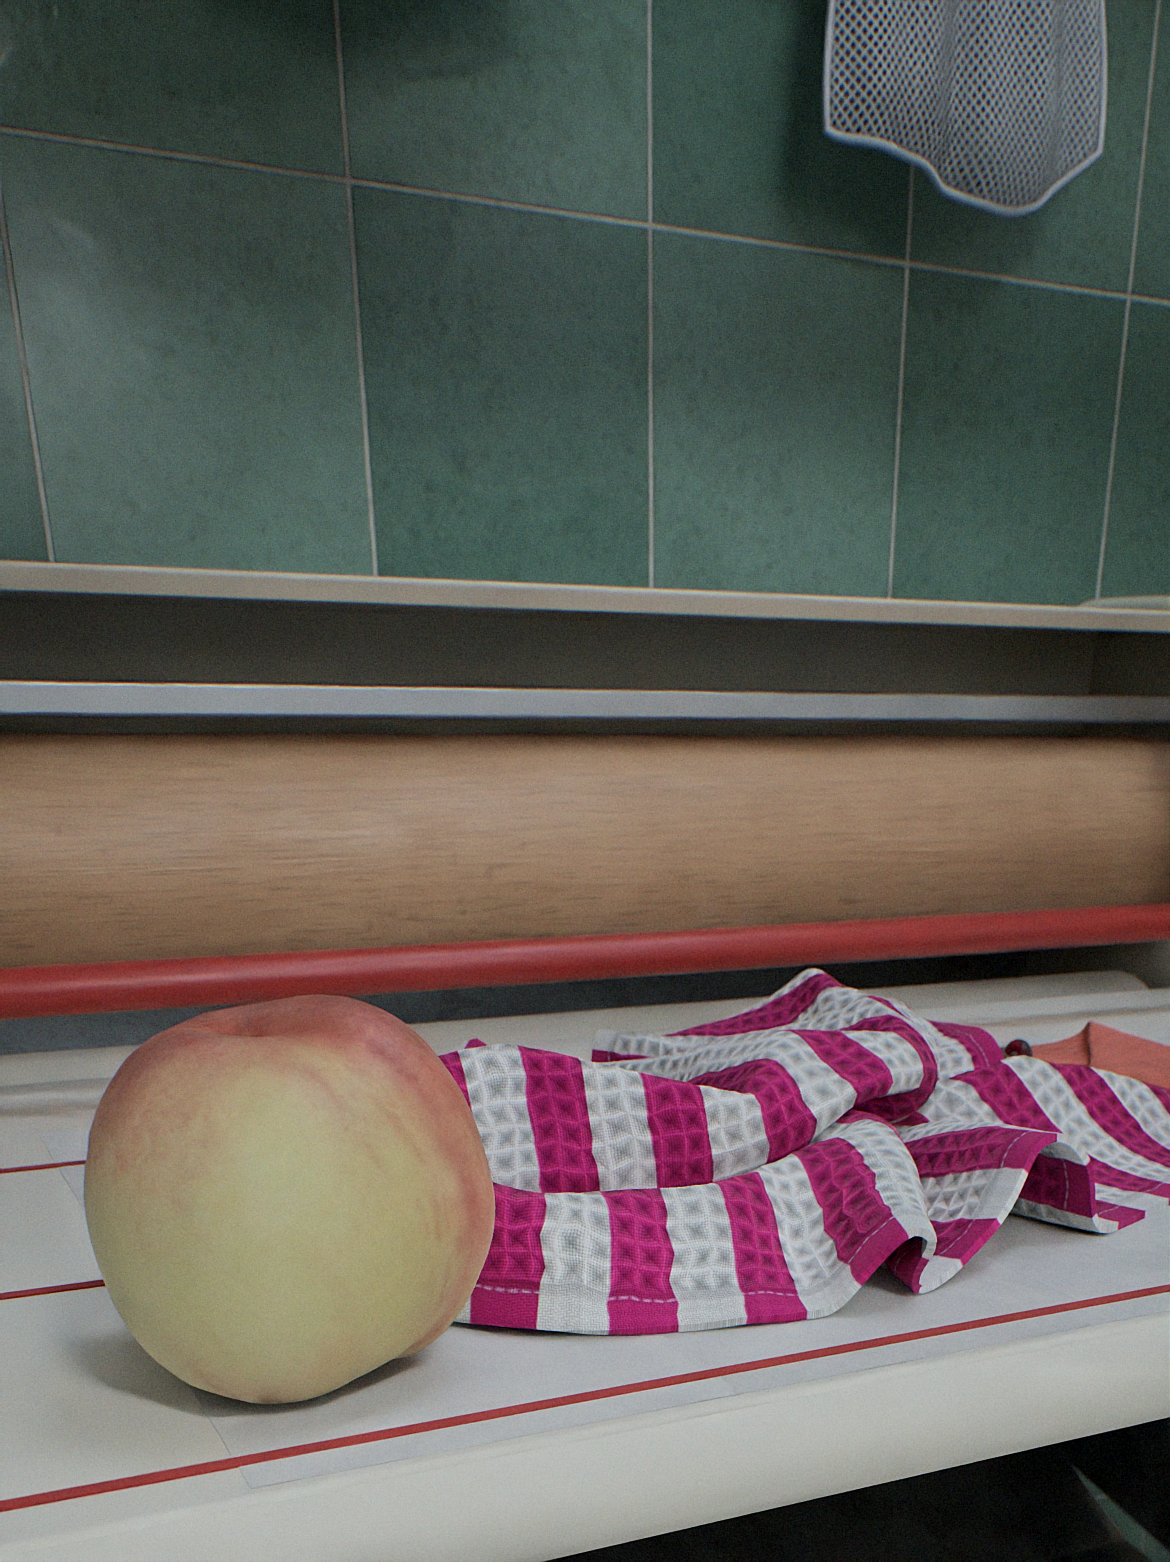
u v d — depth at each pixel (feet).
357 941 2.072
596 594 2.036
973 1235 1.366
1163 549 3.230
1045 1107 1.675
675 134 2.541
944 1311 1.298
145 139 2.243
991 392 2.940
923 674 2.667
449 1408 1.111
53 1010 1.772
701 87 2.532
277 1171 0.982
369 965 1.907
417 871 2.048
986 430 2.964
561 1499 1.066
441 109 2.387
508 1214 1.225
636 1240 1.259
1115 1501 3.215
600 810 2.140
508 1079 1.420
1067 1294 1.339
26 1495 0.987
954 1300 1.322
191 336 2.356
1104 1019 2.469
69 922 1.894
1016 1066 1.676
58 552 2.384
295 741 2.016
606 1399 1.129
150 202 2.273
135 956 1.961
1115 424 3.077
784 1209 1.351
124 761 1.903
